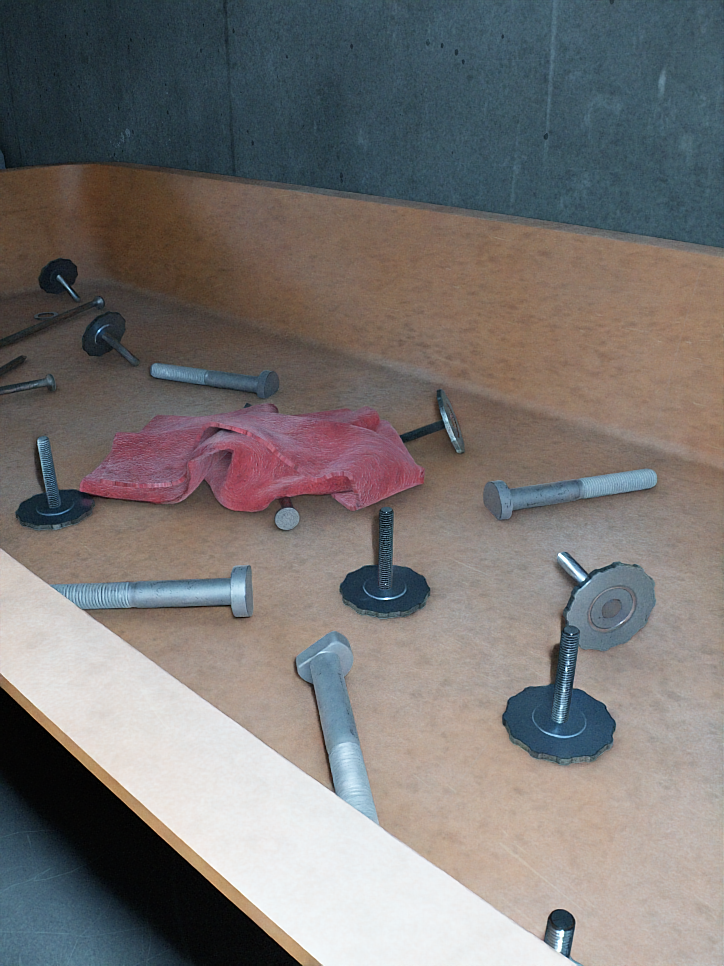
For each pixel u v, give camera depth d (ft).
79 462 1.587
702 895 0.772
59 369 2.041
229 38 3.146
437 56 2.502
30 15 4.170
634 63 2.083
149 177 2.602
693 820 0.850
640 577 1.056
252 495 1.402
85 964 0.732
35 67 4.289
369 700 1.013
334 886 0.384
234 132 3.292
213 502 1.449
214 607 1.180
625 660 1.076
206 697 1.017
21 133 4.622
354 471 1.374
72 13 3.882
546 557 1.294
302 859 0.397
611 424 1.703
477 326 1.890
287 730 0.968
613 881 0.788
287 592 1.212
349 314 2.126
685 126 2.042
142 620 1.152
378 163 2.803
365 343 2.100
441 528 1.371
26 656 0.529
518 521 1.391
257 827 0.413
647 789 0.887
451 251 1.918
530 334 1.807
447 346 1.946
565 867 0.803
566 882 0.788
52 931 0.758
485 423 1.747
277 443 1.428
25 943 0.755
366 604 1.169
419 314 1.989
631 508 1.429
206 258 2.458
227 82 3.231
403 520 1.394
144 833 0.895
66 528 1.371
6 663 0.523
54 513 1.390
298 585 1.228
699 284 1.572
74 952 0.741
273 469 1.420
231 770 0.446
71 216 2.762
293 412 1.799
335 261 2.142
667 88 2.044
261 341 2.225
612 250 1.675
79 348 2.181
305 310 2.222
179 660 1.078
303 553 1.305
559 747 0.929
